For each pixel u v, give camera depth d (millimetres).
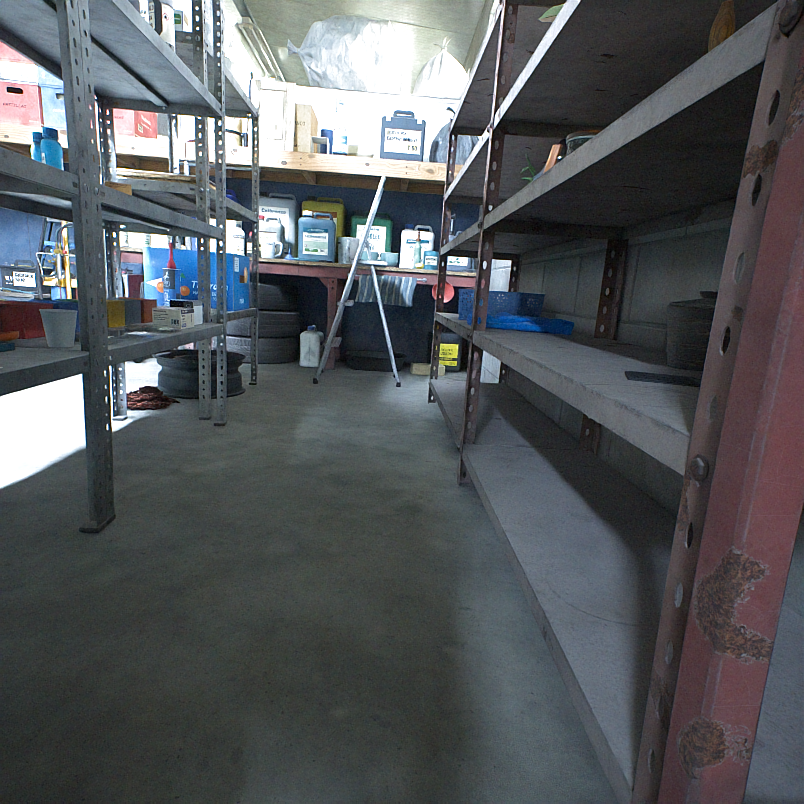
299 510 1342
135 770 627
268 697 741
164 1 1503
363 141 3858
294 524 1263
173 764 636
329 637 871
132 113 3277
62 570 1018
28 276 3702
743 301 380
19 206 1468
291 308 3684
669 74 1089
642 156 765
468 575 1088
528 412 2084
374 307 4090
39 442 1731
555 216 1357
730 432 353
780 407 324
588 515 1123
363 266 3445
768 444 329
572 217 1357
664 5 846
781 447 329
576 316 1848
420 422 2316
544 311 2218
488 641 888
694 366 877
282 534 1210
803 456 331
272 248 3433
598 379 718
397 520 1322
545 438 1714
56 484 1410
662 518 1136
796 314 314
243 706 723
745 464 338
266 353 3583
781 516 338
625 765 529
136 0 1384
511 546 963
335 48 3842
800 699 640
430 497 1483
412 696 759
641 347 1301
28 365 926
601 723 577
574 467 1437
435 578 1068
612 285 1512
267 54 5741
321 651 837
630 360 986
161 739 668
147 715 702
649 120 544
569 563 913
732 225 398
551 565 902
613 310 1514
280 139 3335
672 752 401
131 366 3191
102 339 1135
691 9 854
